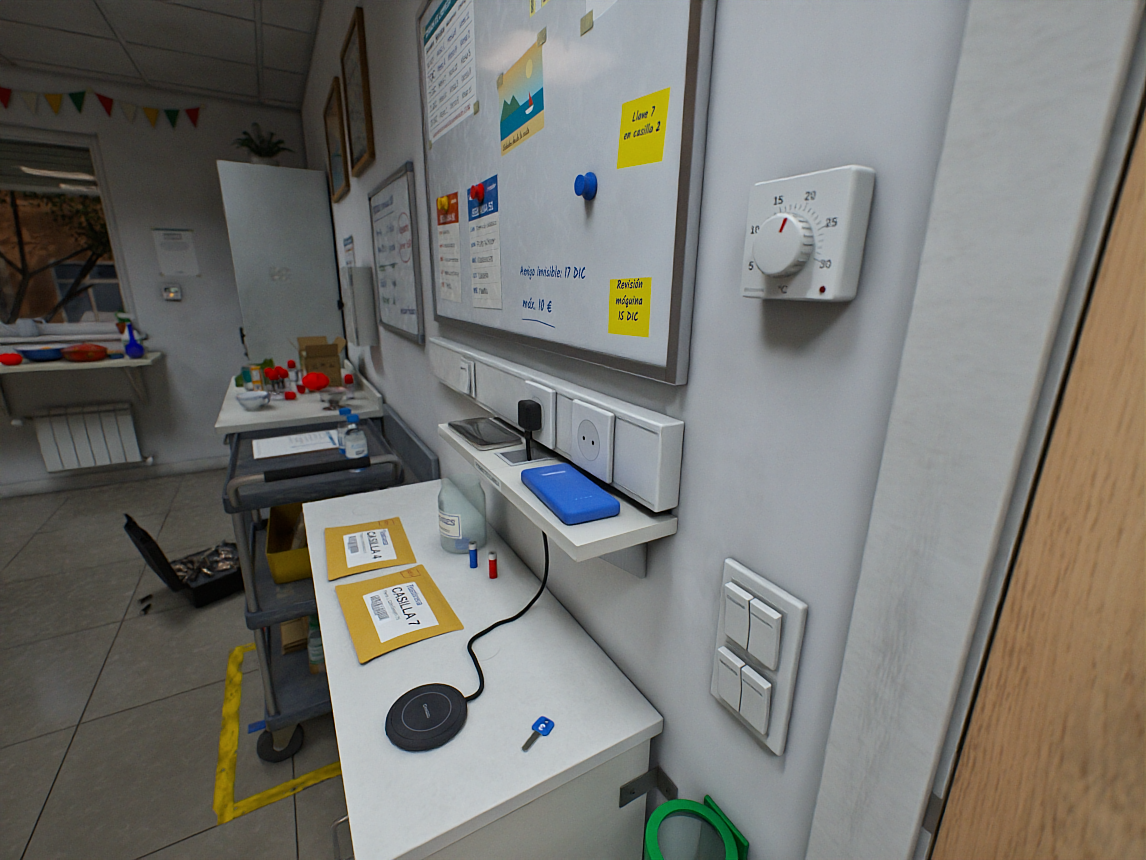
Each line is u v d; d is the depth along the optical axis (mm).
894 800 361
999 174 266
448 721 595
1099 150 235
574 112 601
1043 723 290
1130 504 248
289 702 1530
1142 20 225
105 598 2301
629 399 599
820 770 428
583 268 627
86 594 2328
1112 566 256
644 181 509
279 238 2668
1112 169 239
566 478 610
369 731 594
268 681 1419
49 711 1703
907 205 316
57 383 3308
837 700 391
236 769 1511
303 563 1536
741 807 519
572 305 661
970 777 327
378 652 711
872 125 328
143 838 1323
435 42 983
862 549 371
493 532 1065
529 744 578
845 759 392
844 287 339
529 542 924
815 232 343
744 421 452
